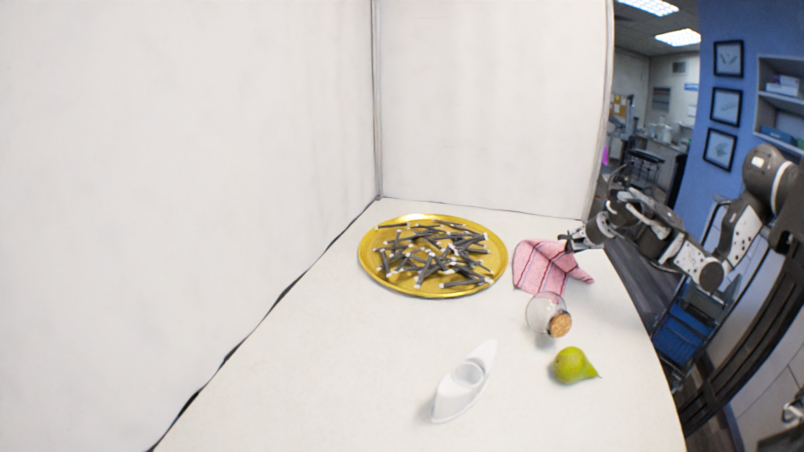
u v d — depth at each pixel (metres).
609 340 0.411
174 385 0.286
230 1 0.293
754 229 0.192
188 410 0.289
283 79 0.467
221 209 0.380
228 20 0.305
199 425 0.273
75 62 0.113
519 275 0.599
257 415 0.313
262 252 0.501
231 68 0.347
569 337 0.438
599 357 0.382
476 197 0.983
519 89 0.776
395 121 0.937
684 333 0.808
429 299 0.563
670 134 3.806
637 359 0.354
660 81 4.019
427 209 0.974
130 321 0.230
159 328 0.271
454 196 0.997
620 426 0.254
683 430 0.237
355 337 0.471
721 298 0.675
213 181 0.357
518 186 0.920
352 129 0.804
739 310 0.639
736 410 0.403
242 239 0.436
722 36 0.800
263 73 0.419
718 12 0.719
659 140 3.904
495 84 0.787
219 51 0.310
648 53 4.051
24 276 0.088
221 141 0.360
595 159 0.771
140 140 0.230
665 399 0.260
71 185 0.149
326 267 0.666
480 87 0.811
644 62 4.351
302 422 0.315
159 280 0.274
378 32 0.798
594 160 0.778
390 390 0.373
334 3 0.559
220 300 0.392
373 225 0.867
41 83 0.081
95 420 0.138
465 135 0.893
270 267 0.531
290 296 0.565
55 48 0.081
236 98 0.376
